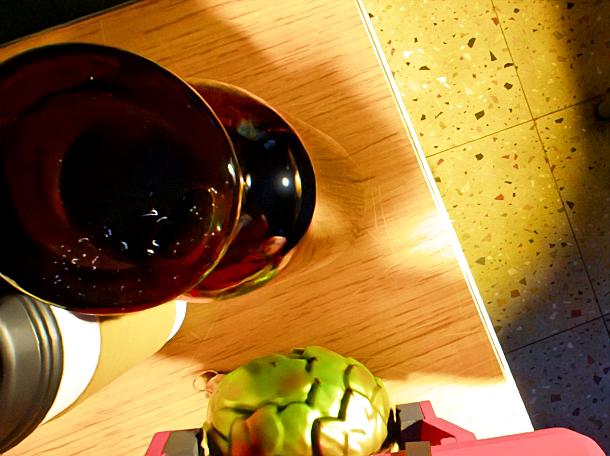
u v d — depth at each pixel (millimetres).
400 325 258
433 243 257
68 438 245
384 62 249
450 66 972
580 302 1032
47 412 155
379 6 951
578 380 1043
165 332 223
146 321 203
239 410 197
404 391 261
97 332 174
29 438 244
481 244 1003
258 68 242
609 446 1061
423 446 180
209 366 250
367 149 250
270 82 243
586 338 1039
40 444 244
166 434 191
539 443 188
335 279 253
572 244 1021
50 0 491
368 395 212
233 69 241
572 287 1028
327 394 201
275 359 214
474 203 995
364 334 256
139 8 235
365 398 208
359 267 254
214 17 239
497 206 1000
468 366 263
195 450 188
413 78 967
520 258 1013
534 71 989
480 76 979
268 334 252
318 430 192
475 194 994
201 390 241
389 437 214
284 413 191
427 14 961
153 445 185
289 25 242
